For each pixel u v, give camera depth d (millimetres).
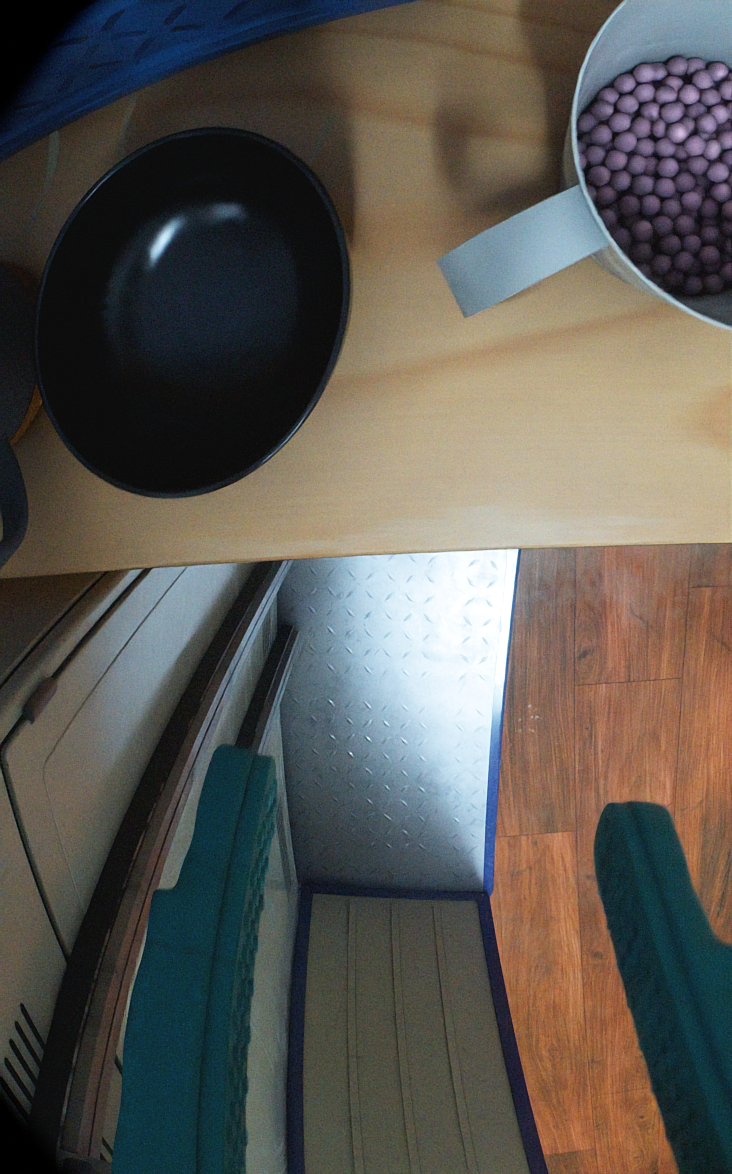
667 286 281
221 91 204
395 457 286
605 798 1447
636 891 122
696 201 260
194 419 236
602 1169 1939
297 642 965
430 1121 783
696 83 242
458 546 308
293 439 269
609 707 1382
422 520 299
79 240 171
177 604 488
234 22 179
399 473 289
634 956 117
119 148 195
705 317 194
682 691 1419
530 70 246
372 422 278
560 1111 1765
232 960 79
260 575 757
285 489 274
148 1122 53
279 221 224
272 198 217
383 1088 808
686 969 109
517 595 1255
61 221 195
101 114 184
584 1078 1736
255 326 239
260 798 105
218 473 219
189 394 235
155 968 71
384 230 253
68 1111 179
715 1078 93
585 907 1527
